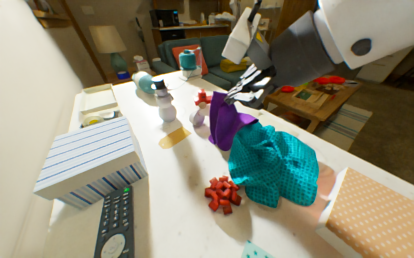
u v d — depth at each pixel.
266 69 0.195
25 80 0.352
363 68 2.463
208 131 0.388
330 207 0.208
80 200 0.221
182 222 0.215
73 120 0.448
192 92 0.600
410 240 0.171
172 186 0.262
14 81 0.313
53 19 0.874
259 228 0.207
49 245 0.197
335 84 1.354
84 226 0.214
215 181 0.244
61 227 0.214
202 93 0.456
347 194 0.216
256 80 0.201
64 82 0.594
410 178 1.022
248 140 0.327
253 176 0.240
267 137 0.326
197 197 0.245
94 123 0.361
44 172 0.194
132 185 0.266
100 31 1.114
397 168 1.090
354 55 0.115
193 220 0.217
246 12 0.171
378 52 0.110
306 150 0.291
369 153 1.215
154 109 0.492
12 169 0.219
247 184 0.241
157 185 0.265
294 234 0.201
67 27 1.288
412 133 1.406
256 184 0.241
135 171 0.255
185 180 0.272
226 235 0.201
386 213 0.194
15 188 0.210
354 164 0.293
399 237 0.173
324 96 1.126
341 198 0.212
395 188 0.250
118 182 0.246
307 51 0.133
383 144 1.295
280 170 0.268
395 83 2.433
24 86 0.337
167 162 0.307
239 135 0.322
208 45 1.821
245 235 0.201
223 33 3.445
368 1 0.094
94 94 0.599
